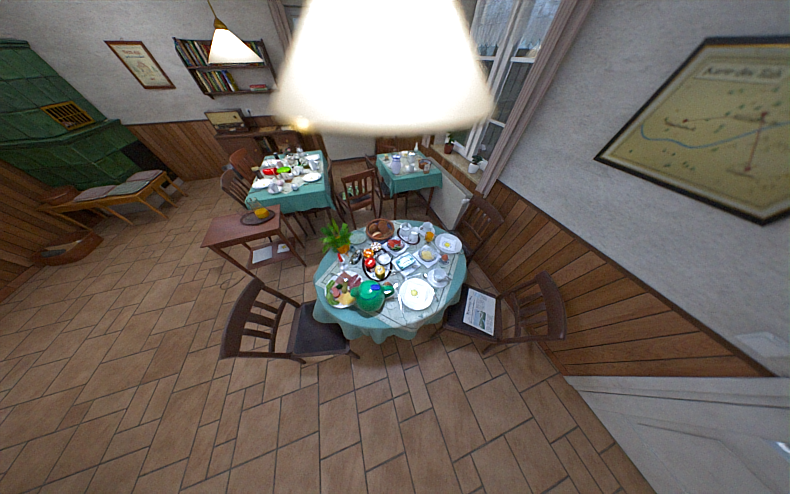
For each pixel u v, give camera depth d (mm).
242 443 1099
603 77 818
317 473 1025
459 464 1056
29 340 1463
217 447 1086
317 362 1396
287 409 1208
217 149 3061
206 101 2597
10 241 1798
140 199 2247
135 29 1996
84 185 2225
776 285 569
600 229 955
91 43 1973
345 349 1076
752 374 639
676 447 880
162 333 1518
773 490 663
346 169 3673
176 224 2468
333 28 178
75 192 2139
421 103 186
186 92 2471
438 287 1036
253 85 2540
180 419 1165
